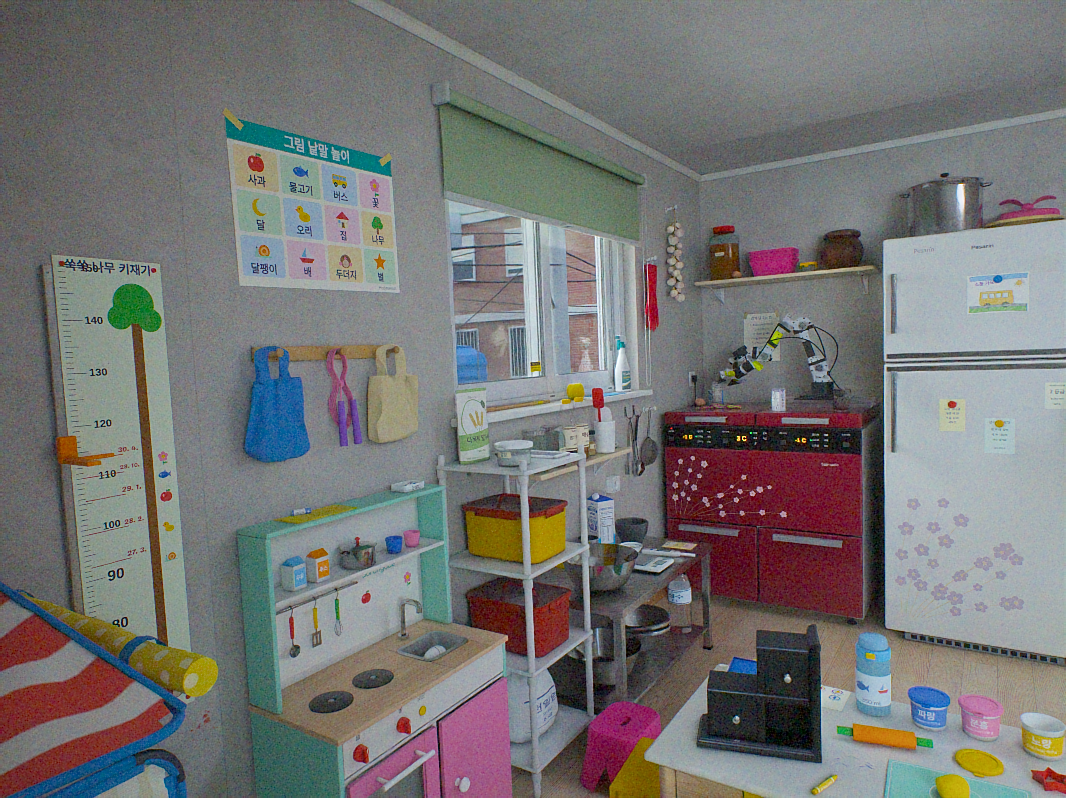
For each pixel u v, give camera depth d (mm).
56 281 1284
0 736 666
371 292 1939
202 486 1528
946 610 2893
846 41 2325
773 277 3626
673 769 1375
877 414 3452
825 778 1275
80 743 677
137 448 1407
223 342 1567
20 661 748
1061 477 2642
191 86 1502
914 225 3138
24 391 1246
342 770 1455
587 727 2316
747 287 3971
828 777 1278
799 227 3789
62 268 1292
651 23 2138
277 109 1682
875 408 3392
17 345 1236
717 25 2170
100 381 1348
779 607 3432
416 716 1642
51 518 1283
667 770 1376
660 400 3630
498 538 2136
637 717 2146
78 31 1316
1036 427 2672
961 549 2844
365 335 1922
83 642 782
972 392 2777
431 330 2147
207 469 1537
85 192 1328
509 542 2114
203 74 1524
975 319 2751
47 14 1273
